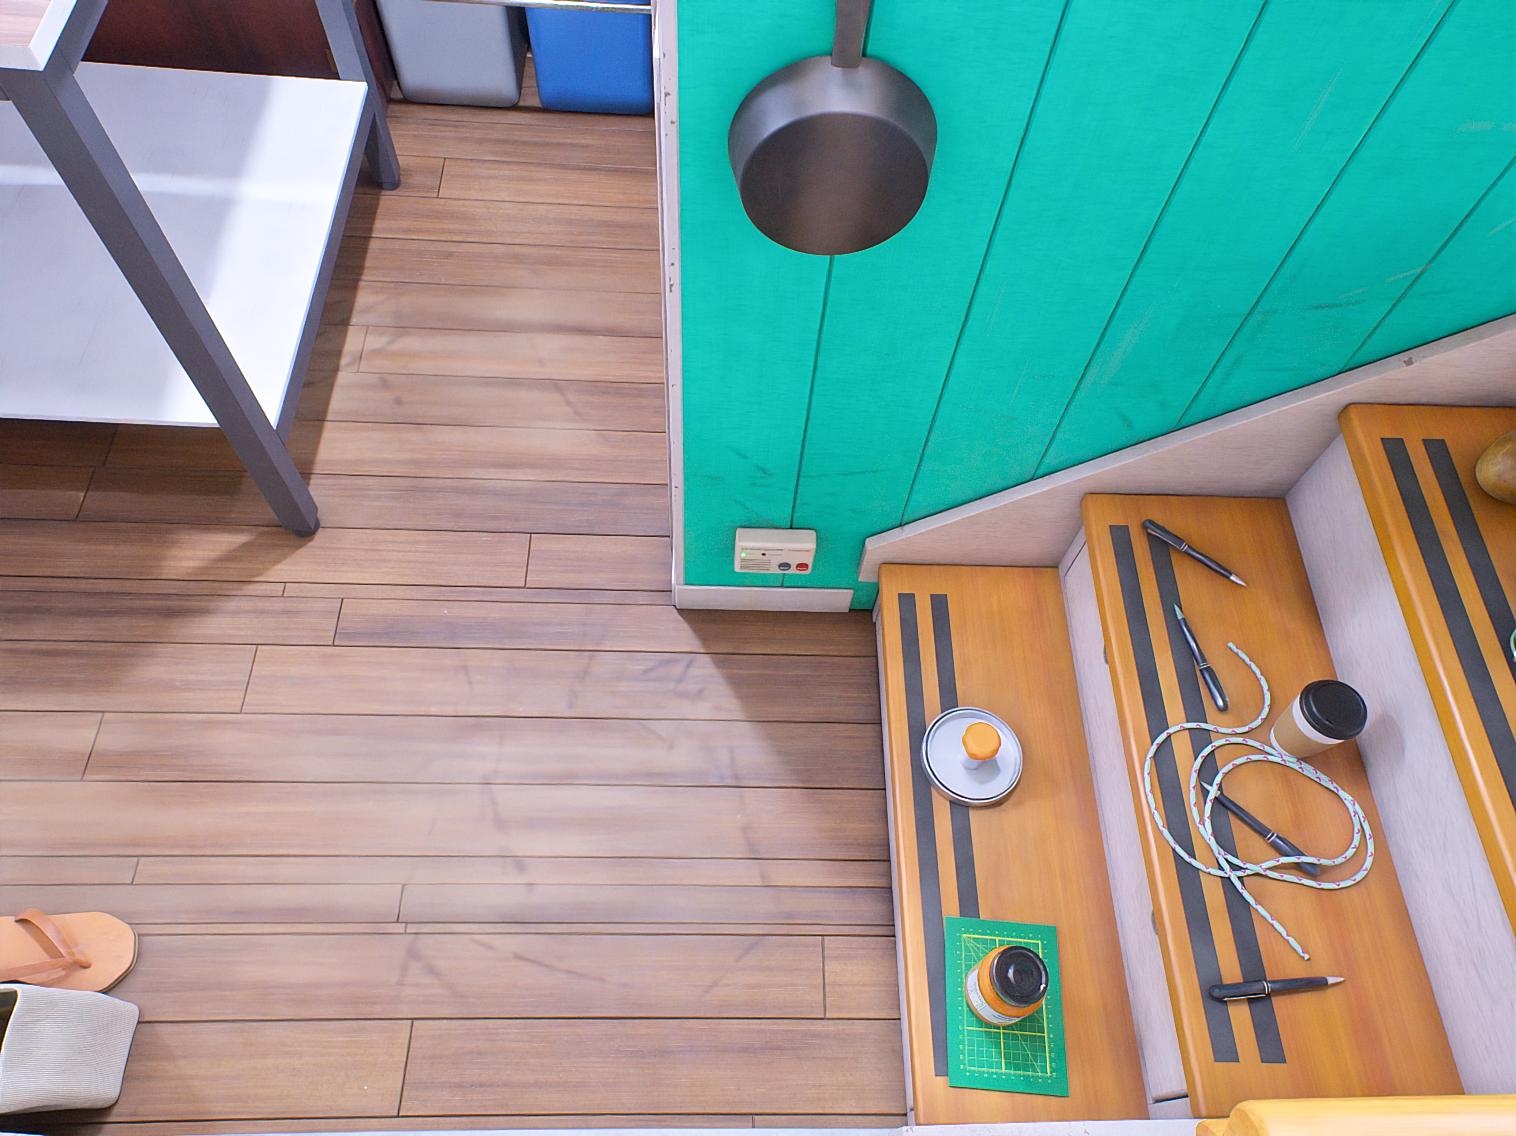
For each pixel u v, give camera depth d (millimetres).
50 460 1758
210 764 1529
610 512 1768
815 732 1601
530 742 1569
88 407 1530
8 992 1298
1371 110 923
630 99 2208
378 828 1497
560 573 1708
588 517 1761
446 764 1547
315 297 1679
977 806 1359
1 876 1443
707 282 1087
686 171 969
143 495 1735
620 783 1547
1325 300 1115
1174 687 1247
